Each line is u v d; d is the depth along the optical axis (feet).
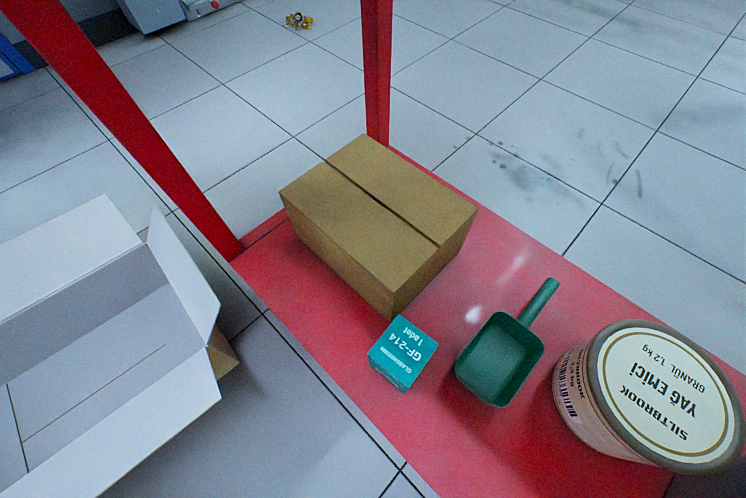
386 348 1.449
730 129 3.595
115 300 2.370
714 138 3.518
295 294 1.867
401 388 1.512
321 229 1.559
